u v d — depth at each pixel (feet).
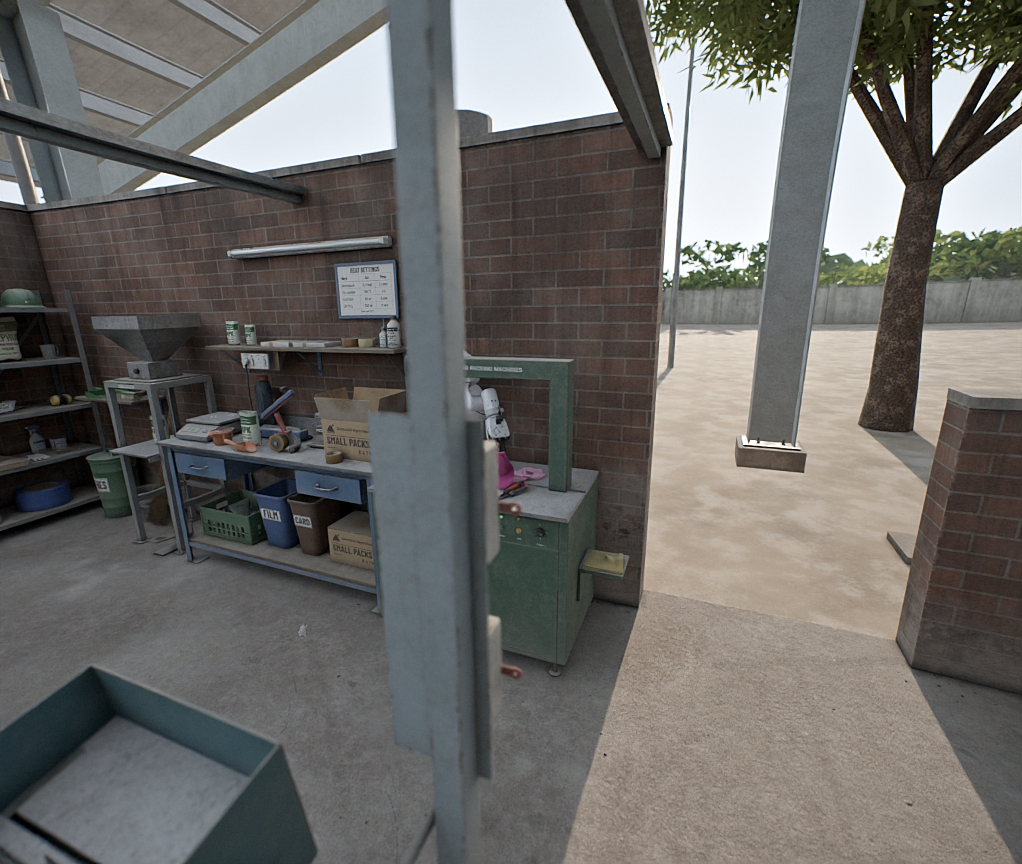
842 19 13.426
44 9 14.535
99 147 6.601
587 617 8.735
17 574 10.632
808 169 14.391
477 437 1.962
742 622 8.492
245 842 2.119
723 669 7.425
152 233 11.660
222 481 12.189
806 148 14.299
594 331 8.114
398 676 2.468
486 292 8.699
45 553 11.499
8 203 12.846
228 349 10.452
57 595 9.792
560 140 7.622
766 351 15.911
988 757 6.072
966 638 7.067
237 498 11.701
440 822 2.350
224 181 8.230
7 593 9.937
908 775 5.817
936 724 6.488
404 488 2.168
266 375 11.283
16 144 15.237
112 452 11.021
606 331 8.037
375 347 9.355
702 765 5.912
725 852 5.013
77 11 18.728
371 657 7.849
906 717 6.580
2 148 25.477
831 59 13.673
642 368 7.949
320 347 9.612
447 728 2.183
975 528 6.717
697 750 6.107
